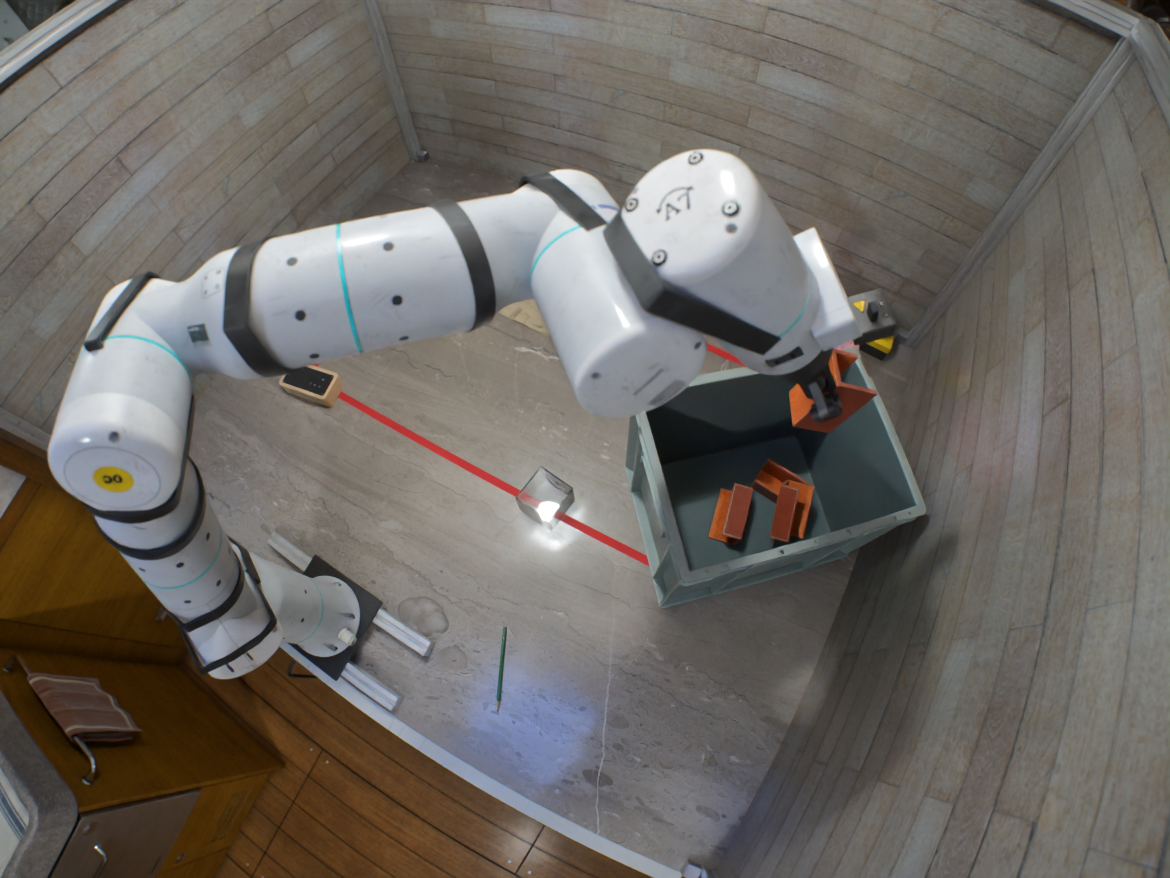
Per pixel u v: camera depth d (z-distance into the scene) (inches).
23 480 34.34
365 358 48.23
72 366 32.58
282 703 61.09
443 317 15.26
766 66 32.95
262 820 54.39
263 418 46.02
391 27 43.64
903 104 29.86
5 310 25.80
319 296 13.37
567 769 34.30
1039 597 16.07
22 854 22.34
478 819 55.78
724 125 39.41
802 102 34.08
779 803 28.70
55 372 31.28
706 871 29.73
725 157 11.67
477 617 38.85
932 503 30.08
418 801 56.55
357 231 13.87
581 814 32.93
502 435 44.73
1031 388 22.62
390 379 47.21
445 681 36.92
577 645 37.94
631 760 34.47
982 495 24.05
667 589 38.33
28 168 23.43
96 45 23.39
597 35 36.87
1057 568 15.71
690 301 12.44
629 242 12.79
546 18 37.14
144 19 25.17
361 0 40.32
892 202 37.12
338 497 42.79
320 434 45.18
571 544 40.99
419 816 55.76
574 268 14.66
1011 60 23.11
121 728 36.81
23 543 35.74
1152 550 11.35
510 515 41.99
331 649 35.85
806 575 39.45
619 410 15.63
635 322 13.33
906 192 35.63
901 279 42.93
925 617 24.48
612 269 14.28
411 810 56.05
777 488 41.56
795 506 37.48
